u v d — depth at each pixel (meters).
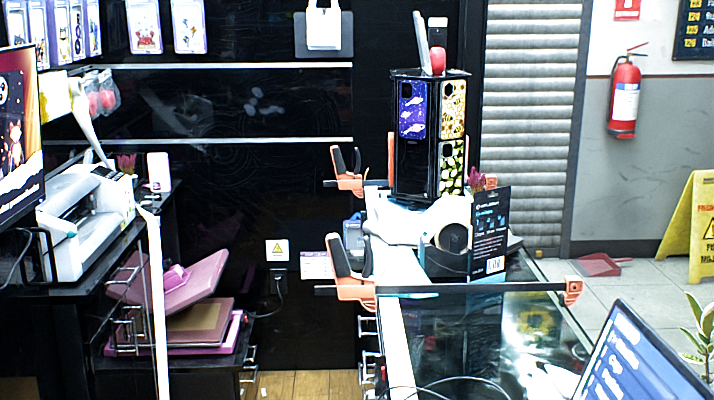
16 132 1.320
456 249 1.448
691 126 3.883
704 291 3.676
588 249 4.100
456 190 1.876
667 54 3.753
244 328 2.687
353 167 2.666
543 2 3.672
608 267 3.986
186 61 2.522
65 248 1.684
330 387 2.813
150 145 2.616
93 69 2.522
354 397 2.744
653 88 3.809
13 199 1.327
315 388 2.807
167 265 2.510
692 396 0.677
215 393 2.451
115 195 2.066
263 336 2.883
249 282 2.804
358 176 2.065
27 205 1.391
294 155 2.644
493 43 3.724
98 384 1.766
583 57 3.745
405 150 1.849
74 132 2.346
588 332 3.248
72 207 2.032
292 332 2.881
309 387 2.814
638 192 3.997
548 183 3.985
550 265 4.028
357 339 2.900
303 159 2.650
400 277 1.454
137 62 2.518
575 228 4.056
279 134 2.617
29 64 1.356
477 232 1.358
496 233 1.388
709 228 3.757
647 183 3.981
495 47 3.736
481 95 2.546
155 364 2.301
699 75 3.794
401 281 1.434
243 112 2.587
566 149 3.925
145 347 2.188
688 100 3.836
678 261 4.077
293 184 2.680
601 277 3.859
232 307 2.709
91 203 2.026
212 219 2.715
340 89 2.570
